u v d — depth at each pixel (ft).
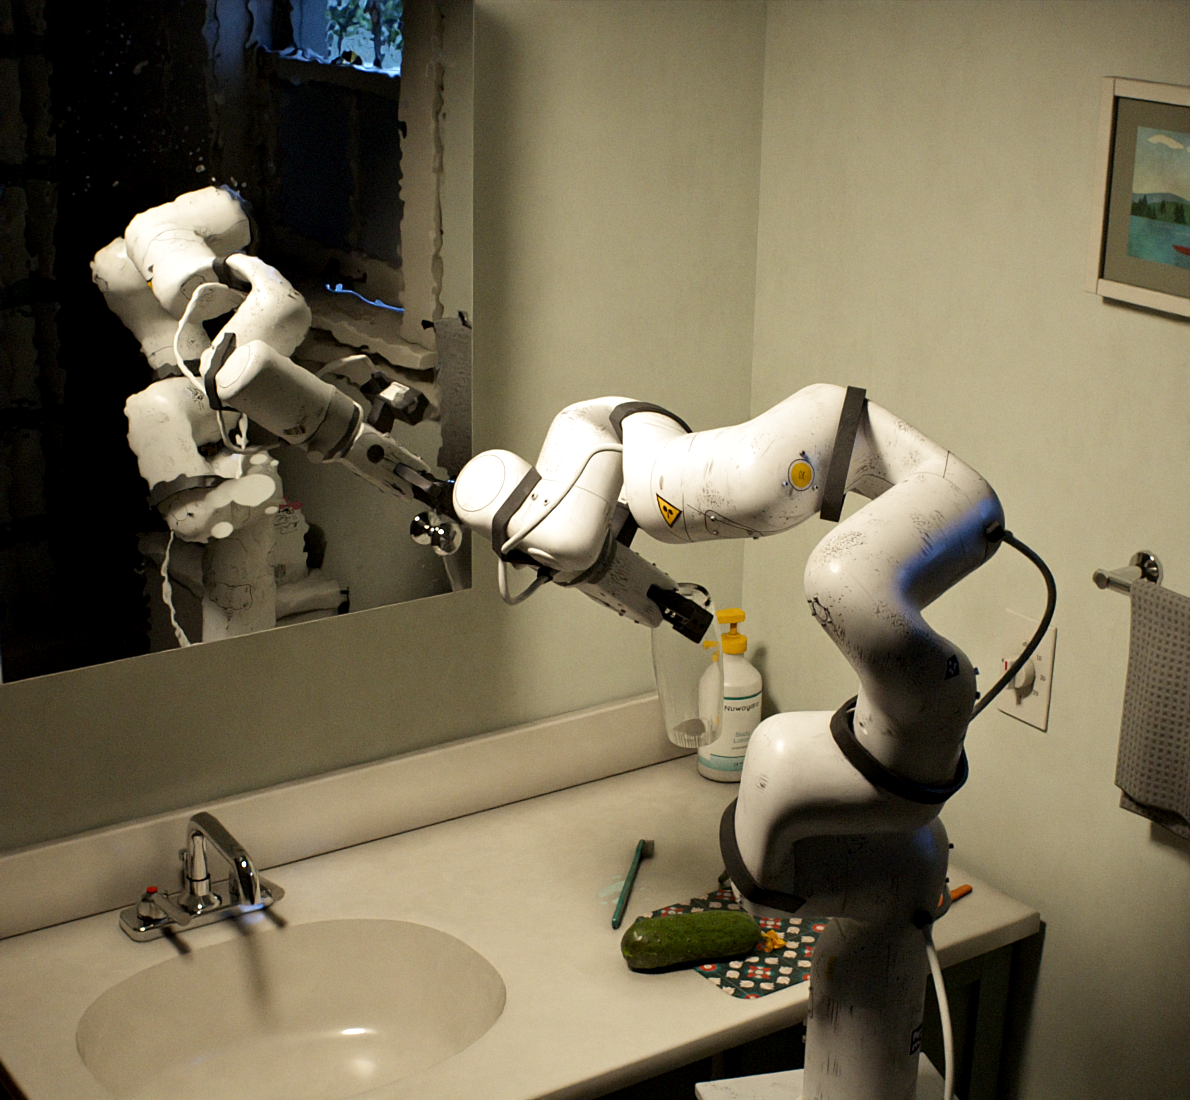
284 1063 6.831
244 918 6.883
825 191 7.399
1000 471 6.904
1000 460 6.895
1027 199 6.591
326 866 7.253
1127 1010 6.816
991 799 7.207
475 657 7.563
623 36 7.176
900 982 5.399
